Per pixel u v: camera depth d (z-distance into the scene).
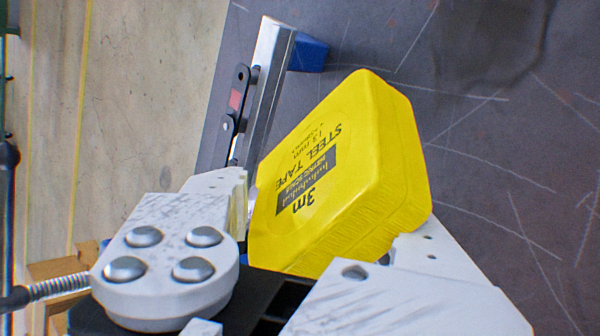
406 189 0.102
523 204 0.273
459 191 0.301
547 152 0.260
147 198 0.092
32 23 3.698
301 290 0.080
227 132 0.363
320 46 0.360
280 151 0.152
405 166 0.107
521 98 0.267
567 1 0.245
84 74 3.005
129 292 0.062
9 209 0.277
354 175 0.106
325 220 0.107
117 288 0.063
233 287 0.077
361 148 0.109
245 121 0.371
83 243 3.117
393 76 0.328
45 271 2.862
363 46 0.344
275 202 0.136
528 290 0.276
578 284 0.256
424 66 0.310
